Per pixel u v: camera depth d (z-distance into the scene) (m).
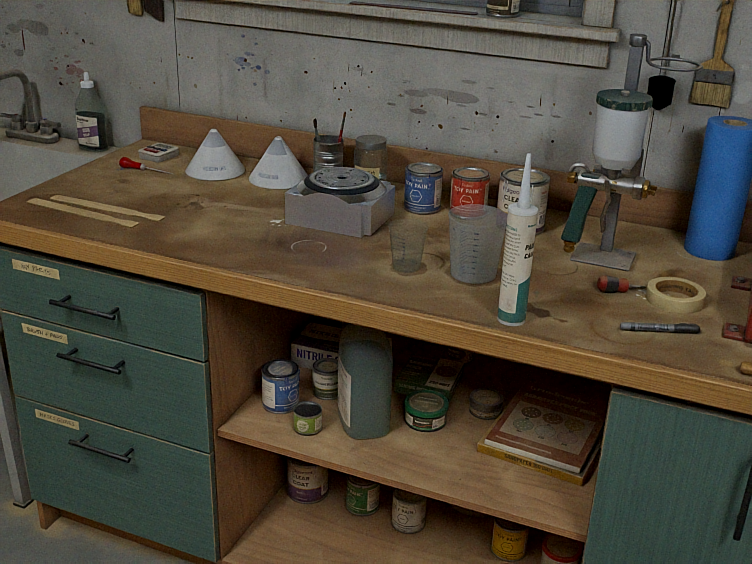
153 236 1.948
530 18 2.038
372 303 1.701
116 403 2.106
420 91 2.196
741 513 1.545
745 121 1.861
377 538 2.290
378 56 2.203
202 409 2.005
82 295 2.013
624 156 1.739
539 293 1.759
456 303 1.712
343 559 2.220
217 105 2.434
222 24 2.334
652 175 2.059
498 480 1.919
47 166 2.595
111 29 2.471
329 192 1.962
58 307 2.057
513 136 2.150
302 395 2.186
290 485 2.399
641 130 1.728
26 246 1.980
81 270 1.984
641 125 1.722
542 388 2.179
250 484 2.273
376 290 1.750
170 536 2.216
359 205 1.961
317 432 2.045
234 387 2.092
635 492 1.660
